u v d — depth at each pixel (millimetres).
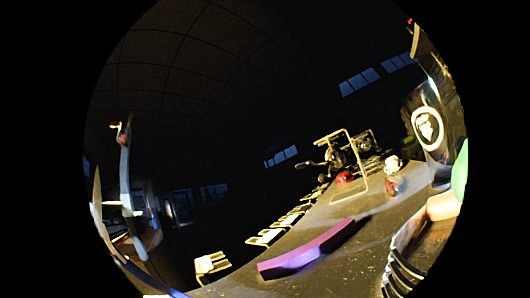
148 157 2770
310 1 1106
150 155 2754
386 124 2744
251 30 1097
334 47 2925
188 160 4595
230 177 9047
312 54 1529
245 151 6273
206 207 6612
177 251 1585
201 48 1068
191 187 6388
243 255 1557
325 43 2744
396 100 2287
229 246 2018
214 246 2060
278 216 3665
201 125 2899
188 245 2071
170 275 308
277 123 4488
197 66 1340
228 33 1023
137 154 2223
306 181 5911
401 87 2943
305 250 115
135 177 2121
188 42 846
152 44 437
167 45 657
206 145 4070
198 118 2586
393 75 3086
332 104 4229
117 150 1319
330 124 5675
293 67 2114
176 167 4709
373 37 1982
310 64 2102
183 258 1305
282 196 6798
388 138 2563
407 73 2382
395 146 2570
